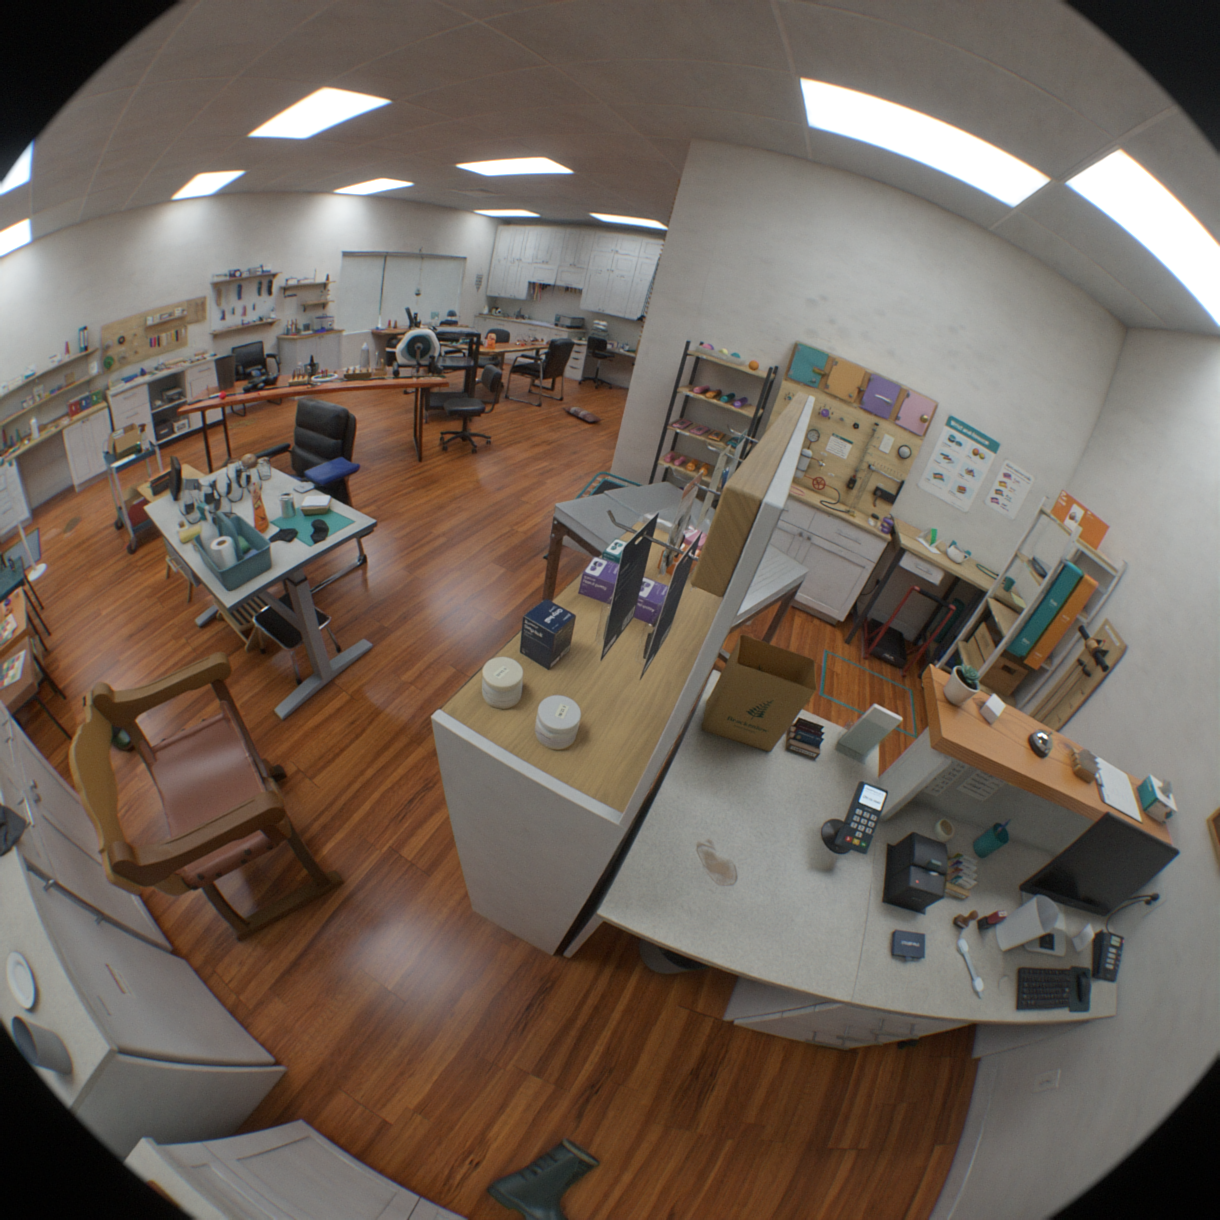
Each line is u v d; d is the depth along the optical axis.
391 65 0.952
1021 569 2.533
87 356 1.894
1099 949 0.588
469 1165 0.544
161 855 0.563
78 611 1.498
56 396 1.742
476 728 0.623
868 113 1.008
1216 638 0.675
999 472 2.334
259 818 0.774
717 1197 0.513
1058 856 0.683
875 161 1.472
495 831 0.727
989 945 0.720
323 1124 0.494
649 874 0.853
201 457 3.238
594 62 1.125
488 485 3.687
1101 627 1.488
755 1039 1.040
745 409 2.655
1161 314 0.831
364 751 1.643
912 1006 0.616
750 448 3.032
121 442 1.742
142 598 1.797
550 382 7.278
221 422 3.909
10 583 0.914
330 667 1.810
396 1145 0.531
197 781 0.954
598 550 1.819
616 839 0.558
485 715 0.645
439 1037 0.897
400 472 3.597
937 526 2.730
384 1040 0.829
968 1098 0.666
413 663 2.073
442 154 2.712
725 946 0.743
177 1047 0.281
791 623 3.025
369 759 1.622
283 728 1.590
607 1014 1.081
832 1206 0.396
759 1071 0.937
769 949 0.743
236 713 1.129
